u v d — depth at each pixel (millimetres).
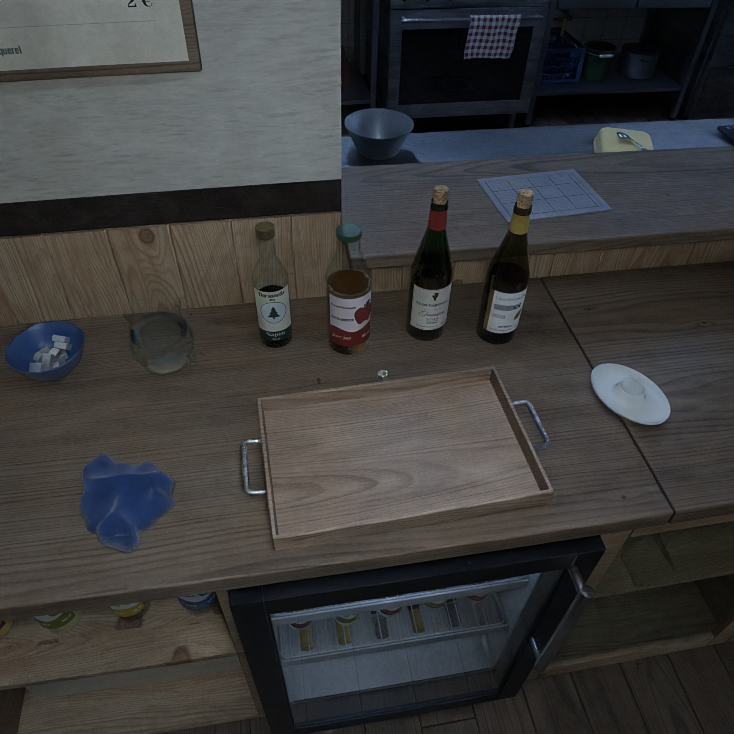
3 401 1124
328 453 1052
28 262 1183
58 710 1487
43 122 1006
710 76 3879
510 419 1101
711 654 1728
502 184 1379
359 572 967
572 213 1303
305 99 1052
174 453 1053
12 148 1027
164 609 1288
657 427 1114
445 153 1858
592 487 1022
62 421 1095
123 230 1169
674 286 1401
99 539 929
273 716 1335
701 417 1132
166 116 1033
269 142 1095
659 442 1090
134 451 1054
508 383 1182
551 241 1234
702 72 3892
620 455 1069
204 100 1025
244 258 1259
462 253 1214
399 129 1860
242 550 932
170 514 972
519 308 1196
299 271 1304
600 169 1444
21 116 994
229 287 1303
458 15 3379
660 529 1068
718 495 1015
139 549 929
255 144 1094
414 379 1138
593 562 1030
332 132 1101
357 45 4085
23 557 915
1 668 1196
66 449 1053
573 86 3967
